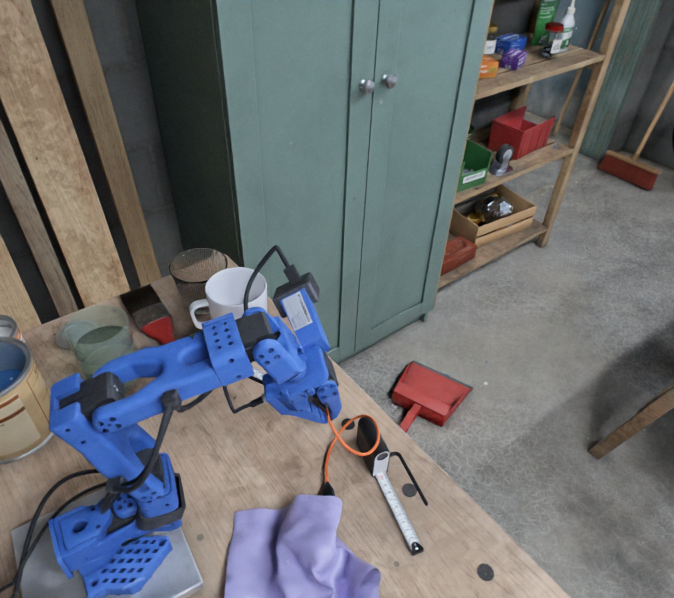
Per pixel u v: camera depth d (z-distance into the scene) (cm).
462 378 197.3
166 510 53.3
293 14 110.2
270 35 109.5
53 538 51.9
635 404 190.4
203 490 65.2
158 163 154.6
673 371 202.8
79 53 115.0
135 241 140.2
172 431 71.4
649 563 148.4
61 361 80.1
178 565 57.1
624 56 300.0
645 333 218.2
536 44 209.6
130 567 55.1
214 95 113.6
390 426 73.0
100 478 66.0
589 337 215.5
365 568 54.6
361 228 159.2
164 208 163.7
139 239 140.7
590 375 200.1
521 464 170.8
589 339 214.6
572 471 169.4
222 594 56.4
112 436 45.9
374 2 119.8
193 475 66.6
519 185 308.5
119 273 141.1
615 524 156.7
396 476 67.3
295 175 133.5
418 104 147.1
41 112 117.7
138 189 155.1
